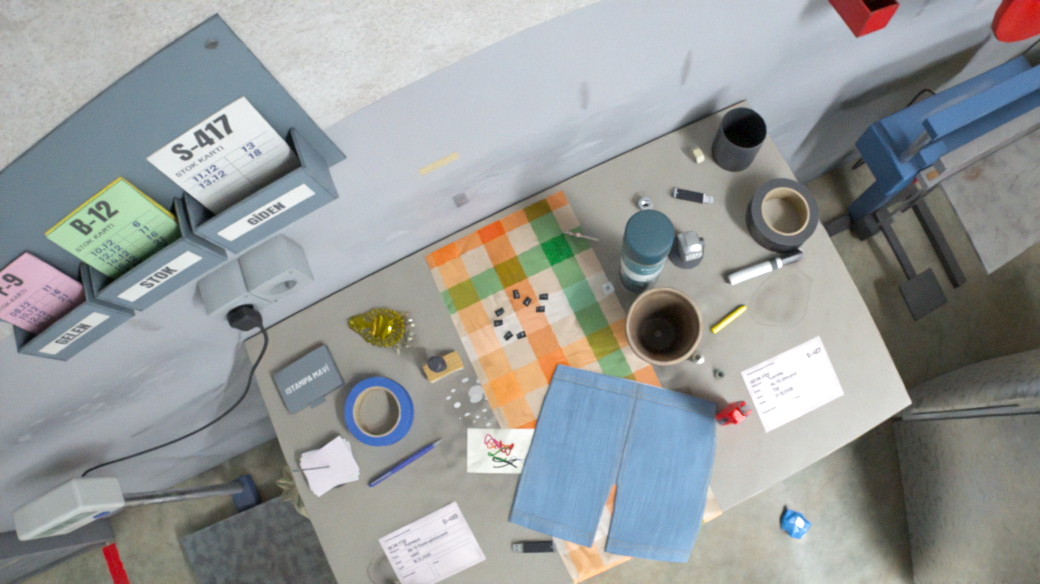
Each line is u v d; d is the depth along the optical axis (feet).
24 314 1.981
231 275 2.658
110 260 2.010
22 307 1.947
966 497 4.497
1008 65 3.949
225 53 1.540
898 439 5.803
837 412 3.187
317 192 2.153
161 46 1.397
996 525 4.036
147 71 1.432
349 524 3.347
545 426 3.325
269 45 1.620
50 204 1.653
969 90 3.948
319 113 2.037
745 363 3.288
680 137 3.545
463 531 3.279
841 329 3.262
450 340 3.472
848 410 3.181
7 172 1.422
